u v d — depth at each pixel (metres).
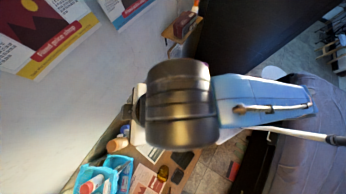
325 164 0.607
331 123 0.712
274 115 0.110
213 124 0.074
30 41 0.152
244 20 0.464
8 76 0.153
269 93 0.121
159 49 0.598
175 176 0.575
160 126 0.069
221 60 0.782
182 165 0.578
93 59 0.291
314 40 1.987
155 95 0.080
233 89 0.099
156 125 0.071
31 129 0.223
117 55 0.361
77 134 0.373
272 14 0.382
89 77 0.308
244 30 0.503
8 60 0.139
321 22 2.246
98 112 0.422
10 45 0.134
